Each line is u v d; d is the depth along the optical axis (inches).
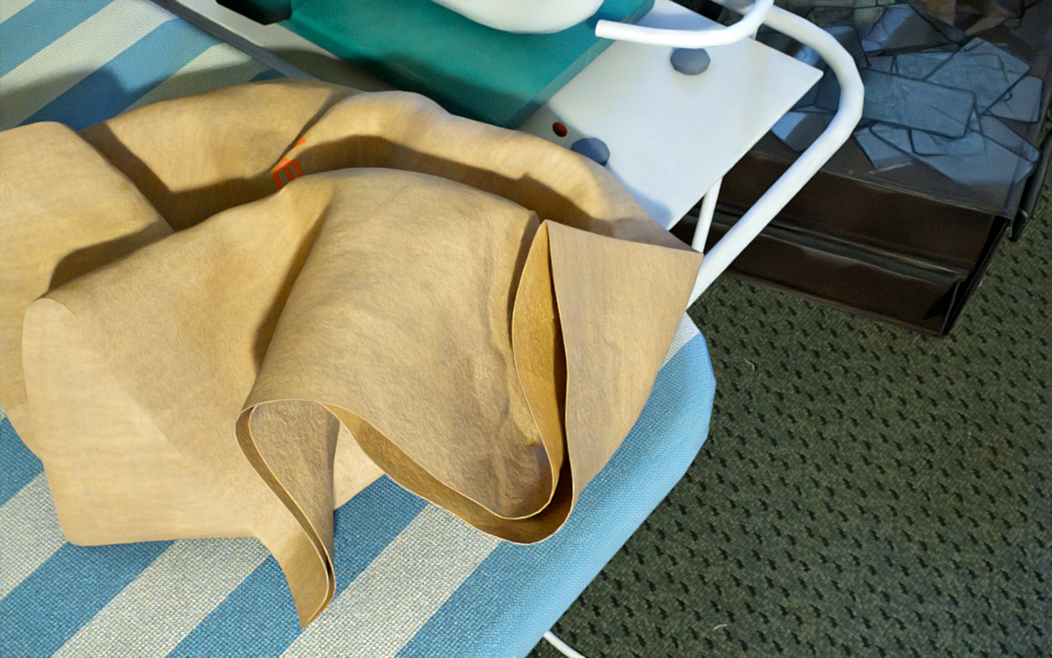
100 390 14.24
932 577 51.10
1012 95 54.30
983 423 54.95
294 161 16.54
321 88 17.95
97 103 19.19
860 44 55.99
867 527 52.33
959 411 55.29
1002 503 52.86
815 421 55.10
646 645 49.69
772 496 53.16
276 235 15.13
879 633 49.85
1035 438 54.52
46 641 14.56
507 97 19.48
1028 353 56.89
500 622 14.65
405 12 20.44
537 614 14.84
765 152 52.88
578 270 14.63
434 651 14.44
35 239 15.32
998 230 52.20
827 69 55.20
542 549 15.11
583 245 14.80
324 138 16.62
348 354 12.74
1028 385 55.97
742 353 57.06
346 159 16.75
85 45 19.87
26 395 14.87
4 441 16.00
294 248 15.13
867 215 53.64
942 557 51.57
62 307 14.09
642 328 15.53
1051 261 59.67
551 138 19.74
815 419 55.16
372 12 20.43
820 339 57.43
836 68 20.45
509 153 16.21
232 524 14.58
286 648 14.48
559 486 14.89
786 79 20.37
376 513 15.40
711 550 51.85
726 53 20.71
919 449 54.29
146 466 14.38
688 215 57.13
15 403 14.89
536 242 14.30
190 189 17.11
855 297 57.65
